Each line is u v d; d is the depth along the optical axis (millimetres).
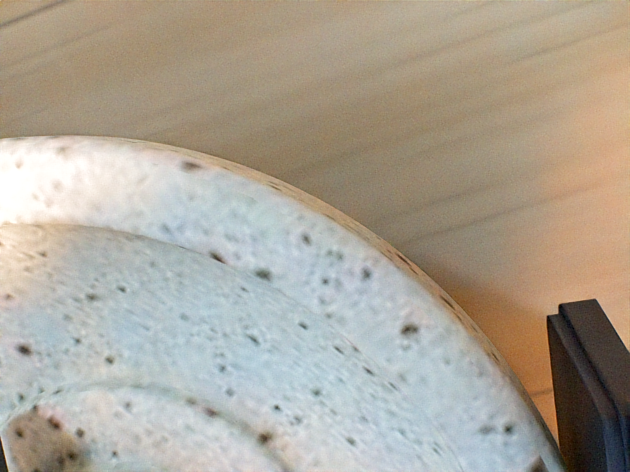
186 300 204
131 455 217
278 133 250
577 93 232
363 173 248
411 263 192
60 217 191
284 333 199
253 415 213
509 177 240
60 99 259
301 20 241
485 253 246
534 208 241
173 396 213
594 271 242
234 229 185
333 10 239
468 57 235
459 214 245
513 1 230
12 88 261
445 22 235
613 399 177
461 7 233
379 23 238
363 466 208
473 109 238
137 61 253
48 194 191
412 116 242
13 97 262
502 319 249
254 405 213
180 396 214
